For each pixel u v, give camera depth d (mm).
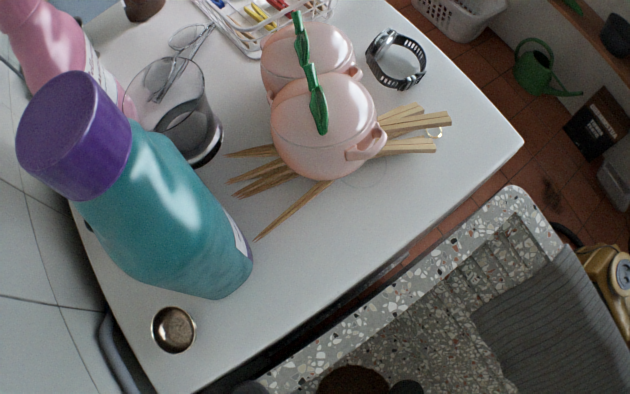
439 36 1679
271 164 366
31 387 180
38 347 220
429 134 421
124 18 492
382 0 496
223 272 281
